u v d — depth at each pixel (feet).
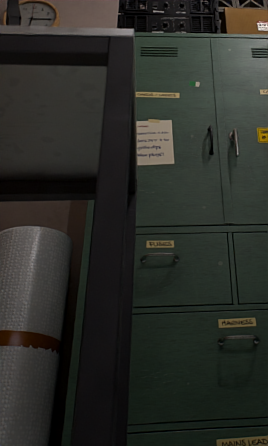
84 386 1.646
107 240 1.929
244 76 7.917
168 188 6.672
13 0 3.615
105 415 1.605
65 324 7.115
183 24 8.521
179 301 5.843
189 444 5.071
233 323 5.746
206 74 7.884
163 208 6.500
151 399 5.266
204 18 8.723
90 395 1.633
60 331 6.329
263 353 5.592
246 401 5.317
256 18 8.952
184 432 5.124
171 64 7.953
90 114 3.064
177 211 6.490
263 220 6.504
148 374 5.394
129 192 3.619
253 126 7.362
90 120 3.112
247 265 6.145
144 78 7.746
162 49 8.121
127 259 3.337
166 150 7.012
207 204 6.577
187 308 5.808
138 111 7.371
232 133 7.156
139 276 5.976
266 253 6.251
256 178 6.857
